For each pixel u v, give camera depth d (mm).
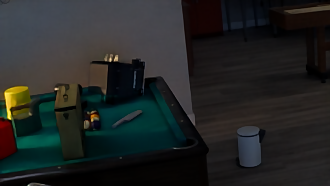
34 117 3184
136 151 2651
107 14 4733
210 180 4017
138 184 2604
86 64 4825
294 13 5769
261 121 5030
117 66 3468
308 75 6236
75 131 2624
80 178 2552
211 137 4805
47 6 4634
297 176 3901
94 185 2572
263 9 9138
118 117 3279
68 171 2531
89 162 2585
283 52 7373
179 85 5008
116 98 3647
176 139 2848
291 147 4398
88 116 3214
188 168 2621
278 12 5762
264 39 8249
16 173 2546
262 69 6685
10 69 4733
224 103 5634
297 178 3871
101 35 4775
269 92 5808
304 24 5627
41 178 2510
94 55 4814
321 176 3849
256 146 4095
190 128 2865
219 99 5774
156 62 4916
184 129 2860
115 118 3268
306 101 5403
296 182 3815
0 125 2824
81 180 2555
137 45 4848
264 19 9261
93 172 2538
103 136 3006
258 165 4145
